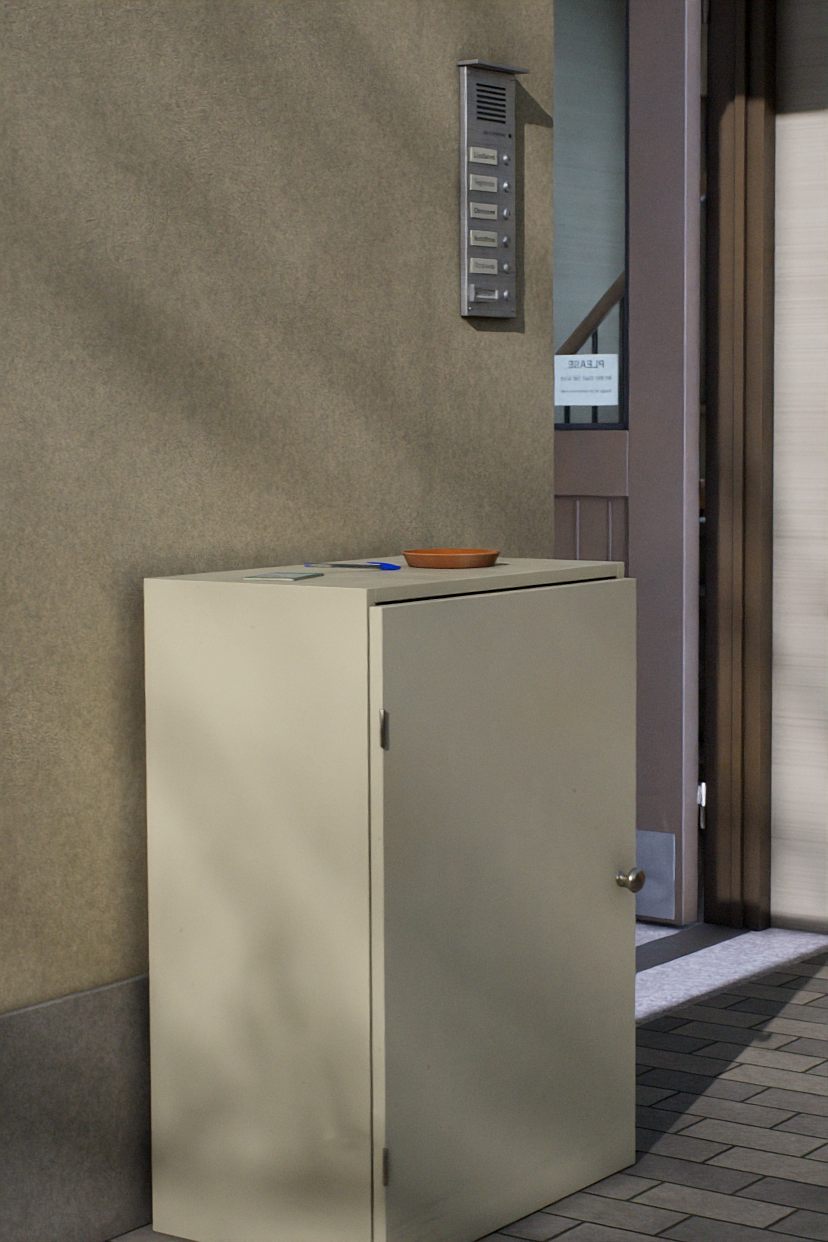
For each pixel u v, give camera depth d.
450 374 3.683
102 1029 3.111
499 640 3.109
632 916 3.402
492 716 3.103
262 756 3.020
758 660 4.916
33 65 2.959
